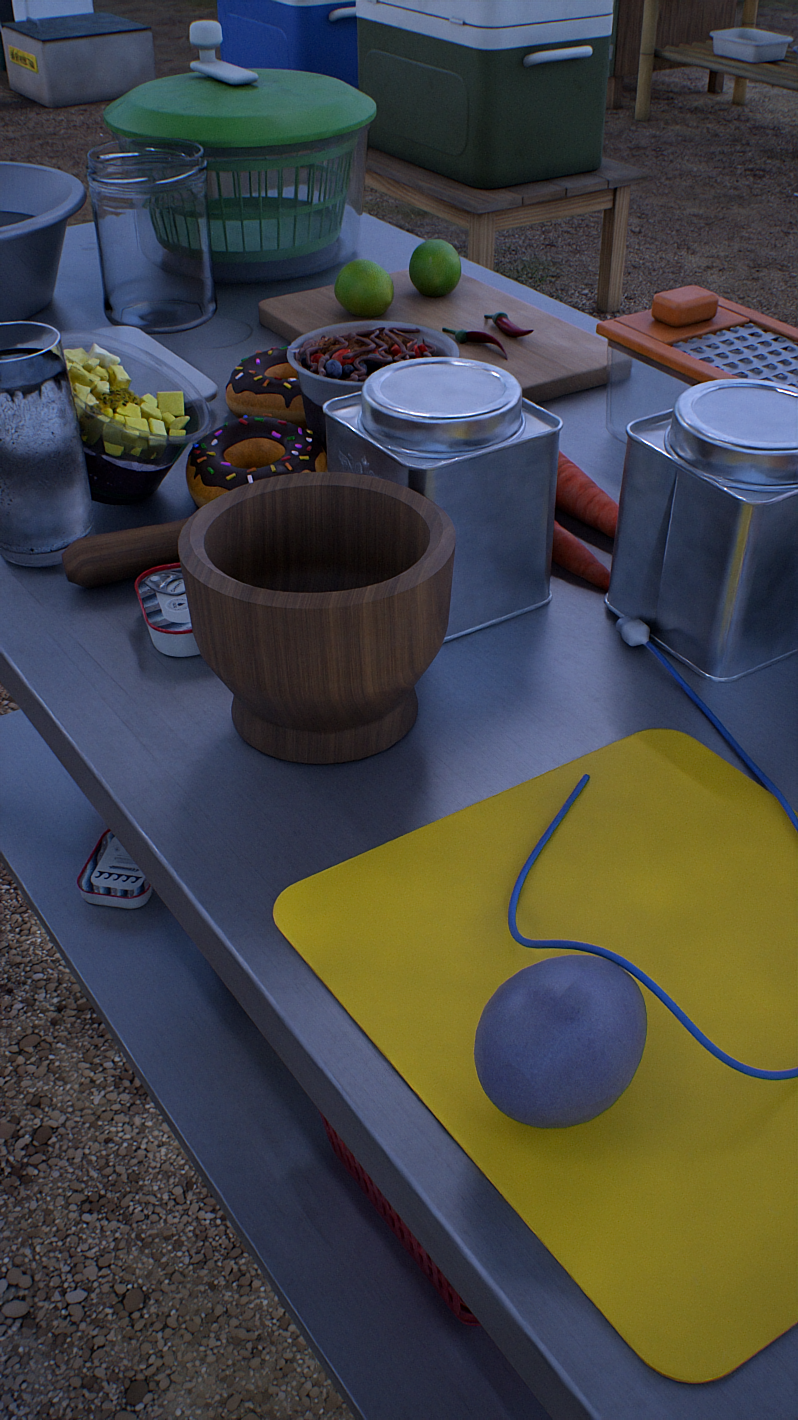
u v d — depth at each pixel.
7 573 0.860
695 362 0.917
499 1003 0.504
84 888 1.395
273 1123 1.184
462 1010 0.568
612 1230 0.485
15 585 0.848
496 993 0.512
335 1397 1.285
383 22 3.358
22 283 1.187
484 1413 0.979
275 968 0.590
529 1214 0.490
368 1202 1.121
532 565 0.806
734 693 0.754
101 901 1.395
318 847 0.653
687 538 0.740
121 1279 1.384
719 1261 0.475
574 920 0.610
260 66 3.938
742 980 0.581
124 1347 1.325
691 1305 0.461
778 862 0.640
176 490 0.951
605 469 0.976
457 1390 0.993
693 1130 0.519
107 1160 1.499
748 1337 0.452
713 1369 0.443
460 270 1.206
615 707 0.744
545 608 0.825
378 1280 1.064
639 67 5.241
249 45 3.950
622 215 3.468
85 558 0.825
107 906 1.400
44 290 1.223
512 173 3.274
